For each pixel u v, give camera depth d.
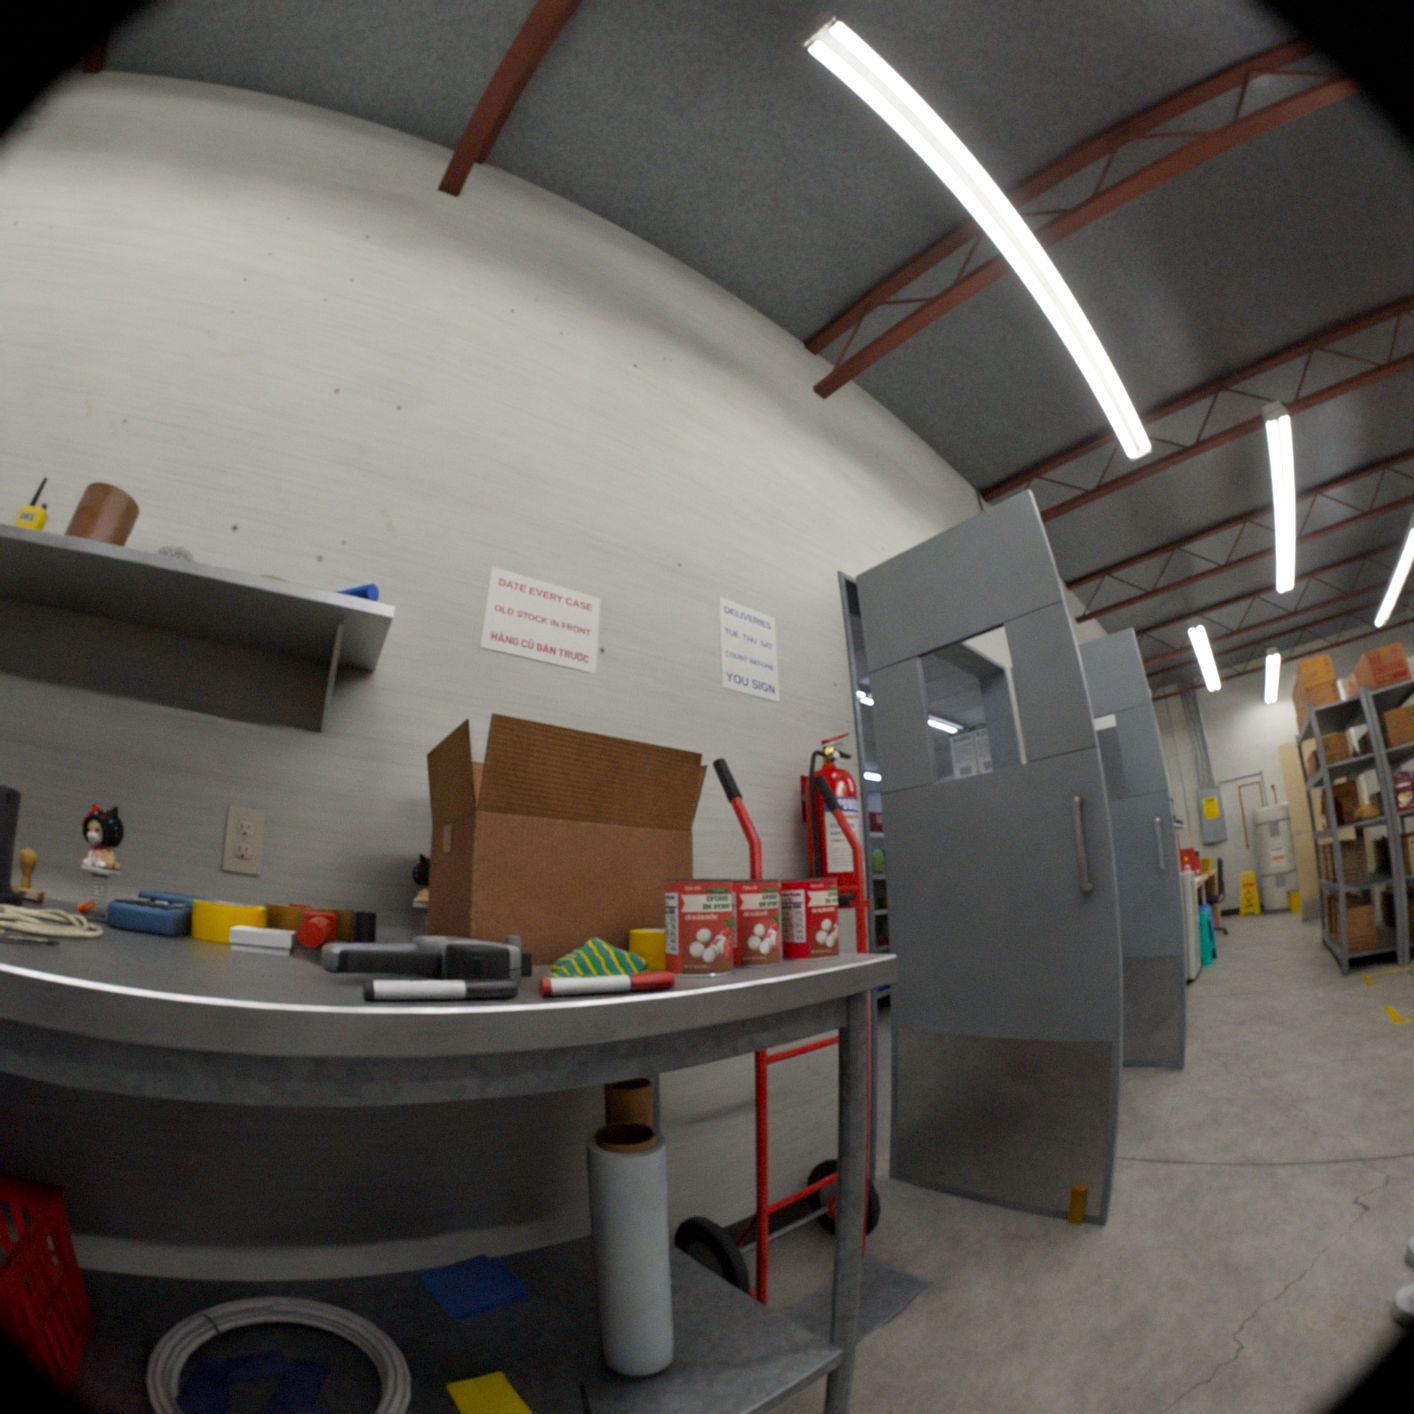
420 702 1.043
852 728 1.878
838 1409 0.503
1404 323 1.157
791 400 2.221
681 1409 0.431
